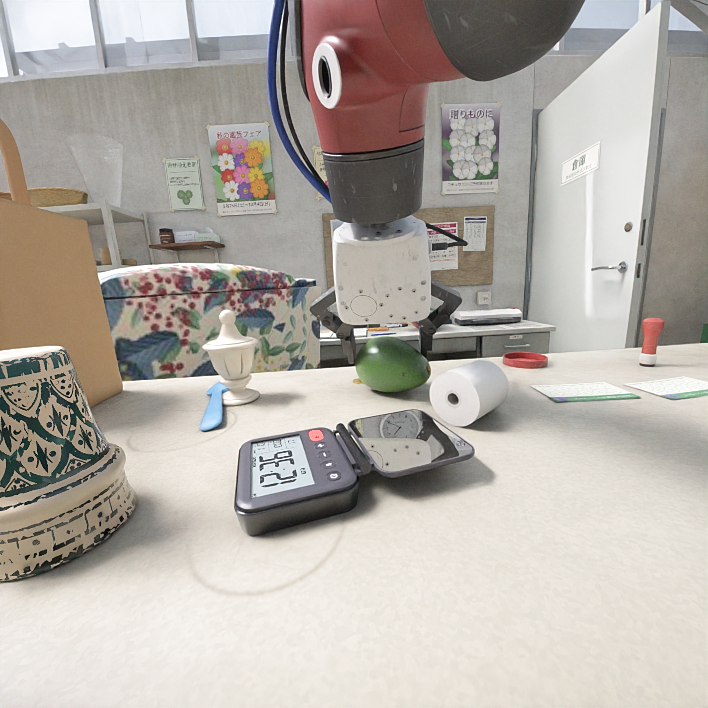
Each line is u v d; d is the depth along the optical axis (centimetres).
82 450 17.3
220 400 37.1
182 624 12.9
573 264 170.3
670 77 190.6
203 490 21.9
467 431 28.2
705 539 15.2
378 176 23.2
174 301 70.8
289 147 27.4
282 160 192.6
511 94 189.6
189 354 76.2
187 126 186.2
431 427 25.1
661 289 220.6
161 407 38.8
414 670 10.9
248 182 194.0
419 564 15.1
